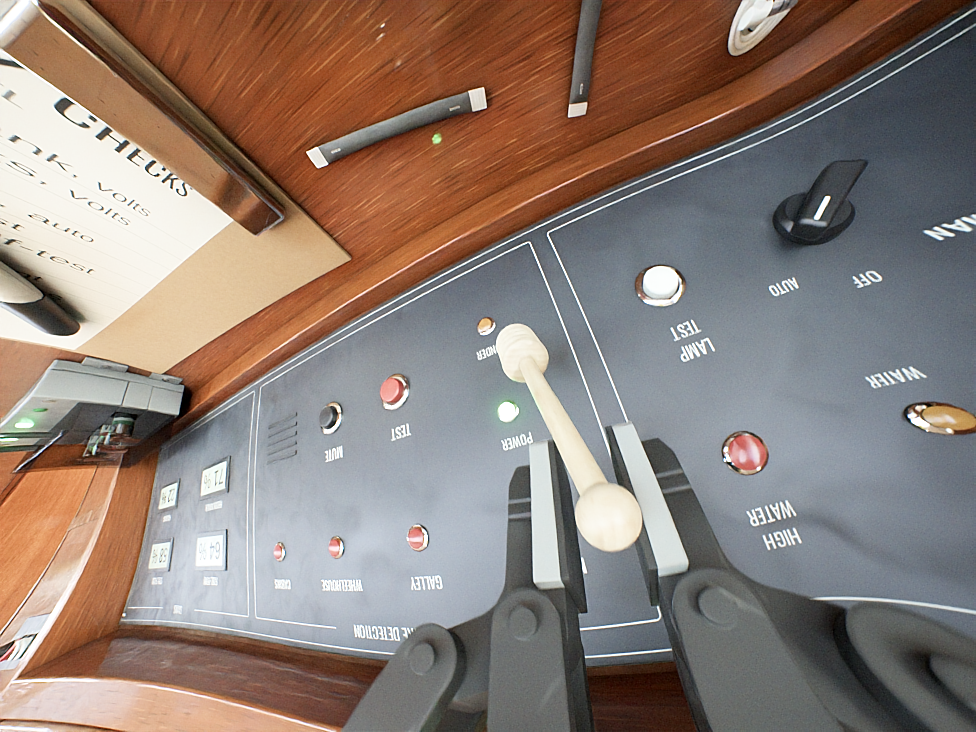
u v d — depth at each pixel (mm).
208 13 99
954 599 83
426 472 185
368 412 222
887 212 115
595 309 168
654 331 151
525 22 120
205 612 251
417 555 171
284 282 240
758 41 138
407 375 215
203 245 185
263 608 215
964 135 115
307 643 186
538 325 181
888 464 94
